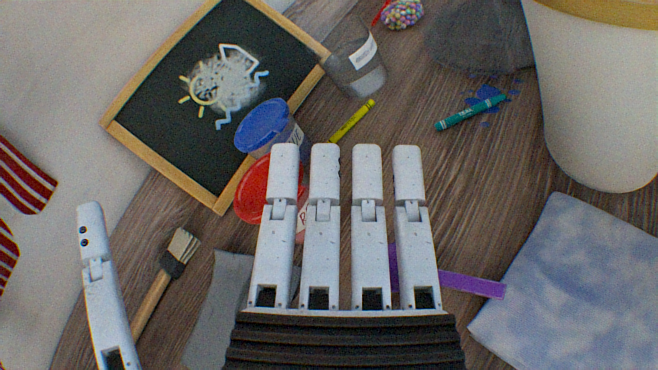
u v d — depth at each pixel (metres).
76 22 0.298
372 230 0.136
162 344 0.352
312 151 0.156
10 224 0.285
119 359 0.087
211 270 0.377
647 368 0.106
